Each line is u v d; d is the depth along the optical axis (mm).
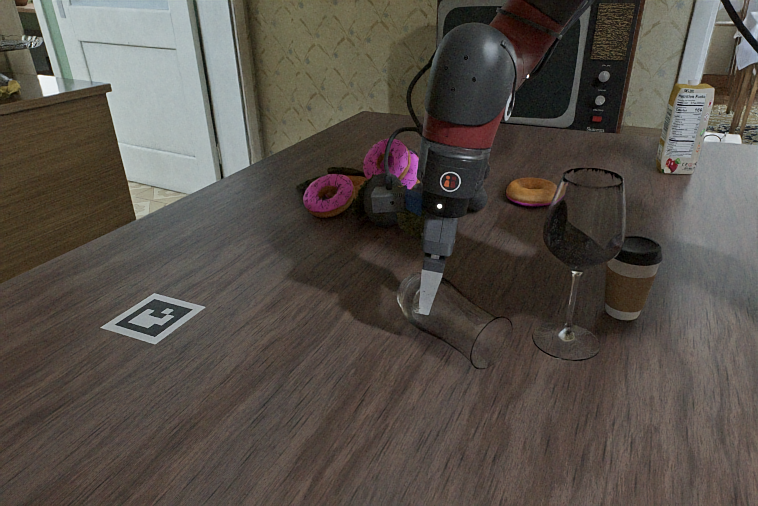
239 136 2889
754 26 3730
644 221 1066
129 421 618
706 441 582
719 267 904
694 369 682
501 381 666
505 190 1223
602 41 1766
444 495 526
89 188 1628
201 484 542
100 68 3152
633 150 1461
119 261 954
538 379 669
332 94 2689
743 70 4517
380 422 609
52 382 679
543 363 695
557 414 617
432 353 716
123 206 1744
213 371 691
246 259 953
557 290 848
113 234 1051
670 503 517
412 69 2458
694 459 561
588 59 1810
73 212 1598
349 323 778
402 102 2544
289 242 1010
